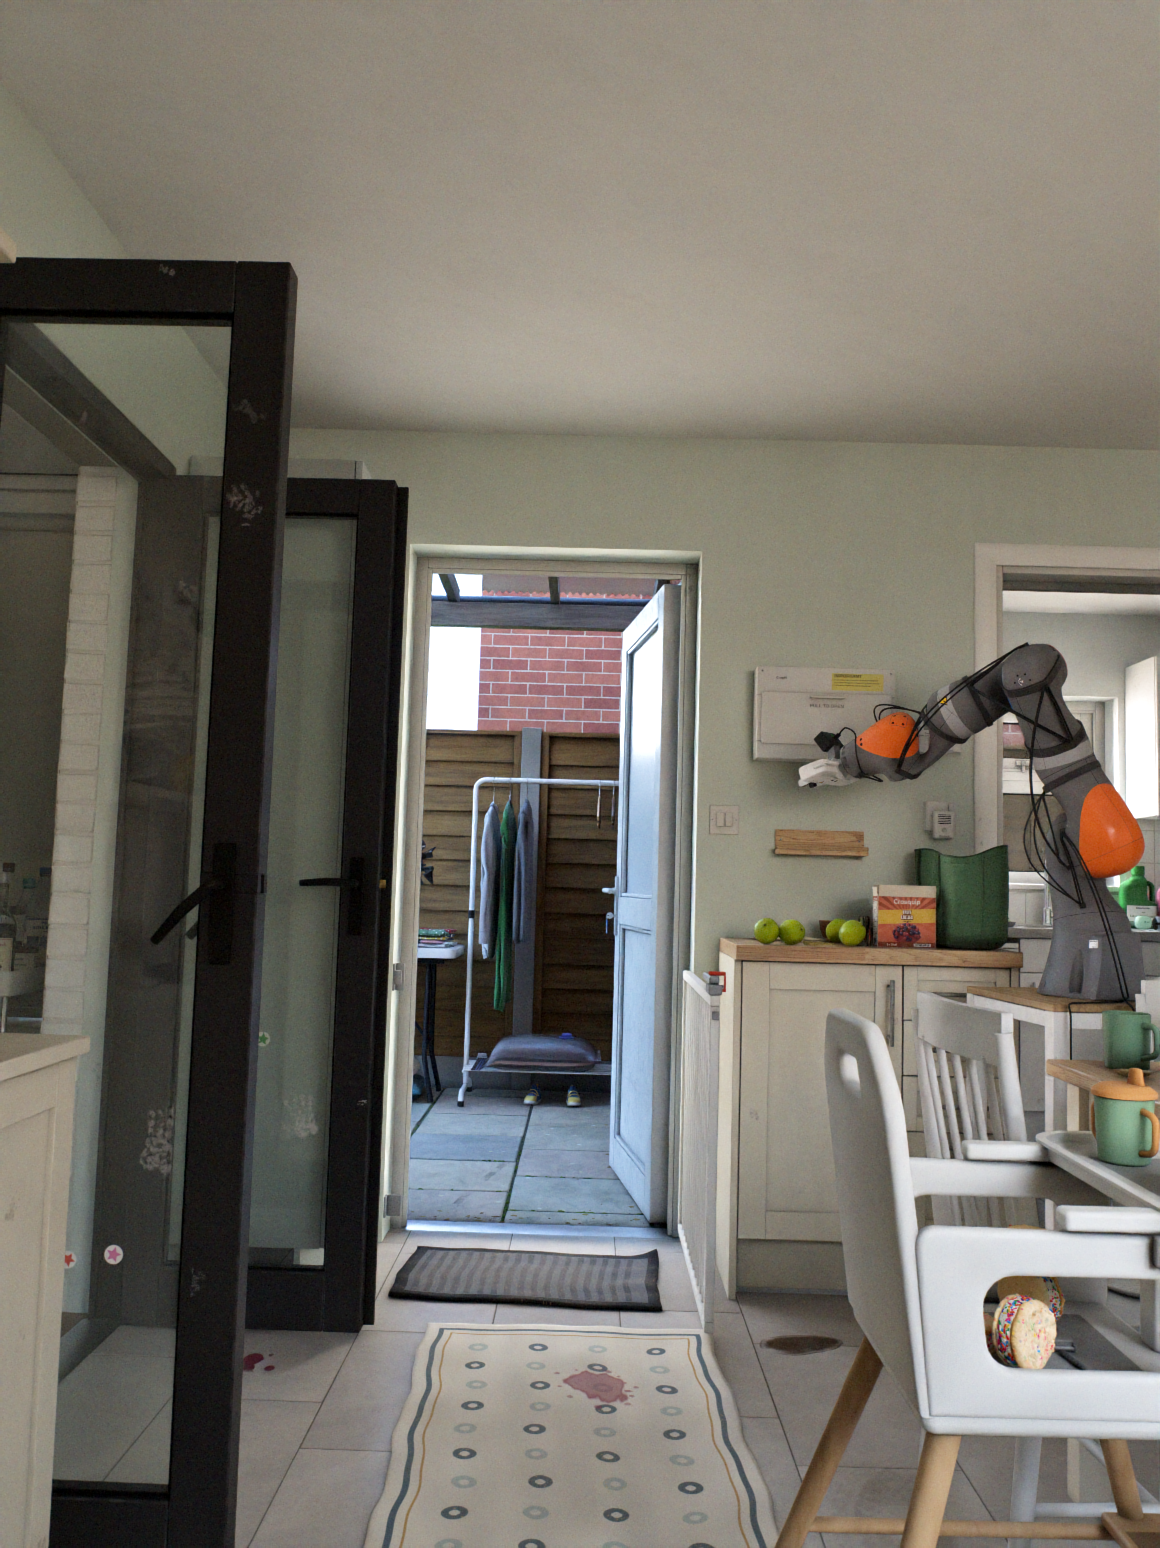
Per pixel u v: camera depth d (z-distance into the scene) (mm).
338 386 3434
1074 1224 1195
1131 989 2748
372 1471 2172
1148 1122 1467
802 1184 3173
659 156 2303
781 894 3624
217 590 1896
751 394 3407
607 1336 2835
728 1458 2241
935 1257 1199
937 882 3359
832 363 3190
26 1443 1481
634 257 2679
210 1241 1796
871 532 3719
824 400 3434
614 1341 2809
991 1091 1788
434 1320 2932
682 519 3728
